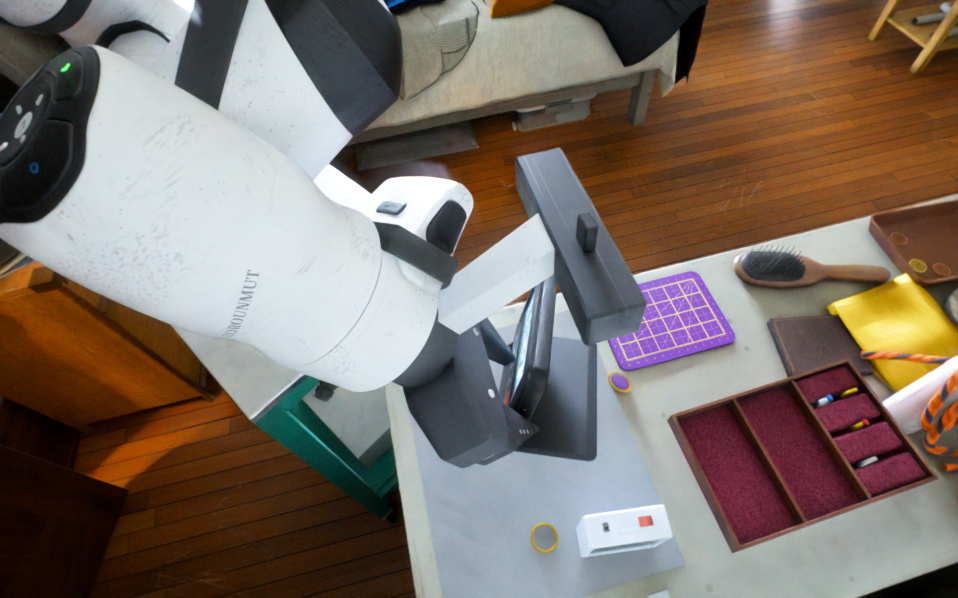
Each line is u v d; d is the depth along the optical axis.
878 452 0.541
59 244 0.158
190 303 0.186
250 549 1.388
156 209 0.163
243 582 1.343
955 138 2.130
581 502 0.609
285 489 1.475
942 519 0.573
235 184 0.180
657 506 0.520
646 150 2.193
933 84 2.342
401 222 0.269
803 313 0.736
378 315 0.237
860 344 0.682
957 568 0.724
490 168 2.185
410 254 0.246
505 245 0.283
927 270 0.760
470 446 0.297
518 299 1.800
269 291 0.197
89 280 0.172
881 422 0.559
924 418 0.562
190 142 0.170
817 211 1.946
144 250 0.166
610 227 1.960
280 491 1.473
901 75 2.392
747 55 2.550
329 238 0.218
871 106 2.277
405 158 2.232
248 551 1.385
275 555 1.376
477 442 0.296
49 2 0.441
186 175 0.167
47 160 0.150
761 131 2.222
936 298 0.736
